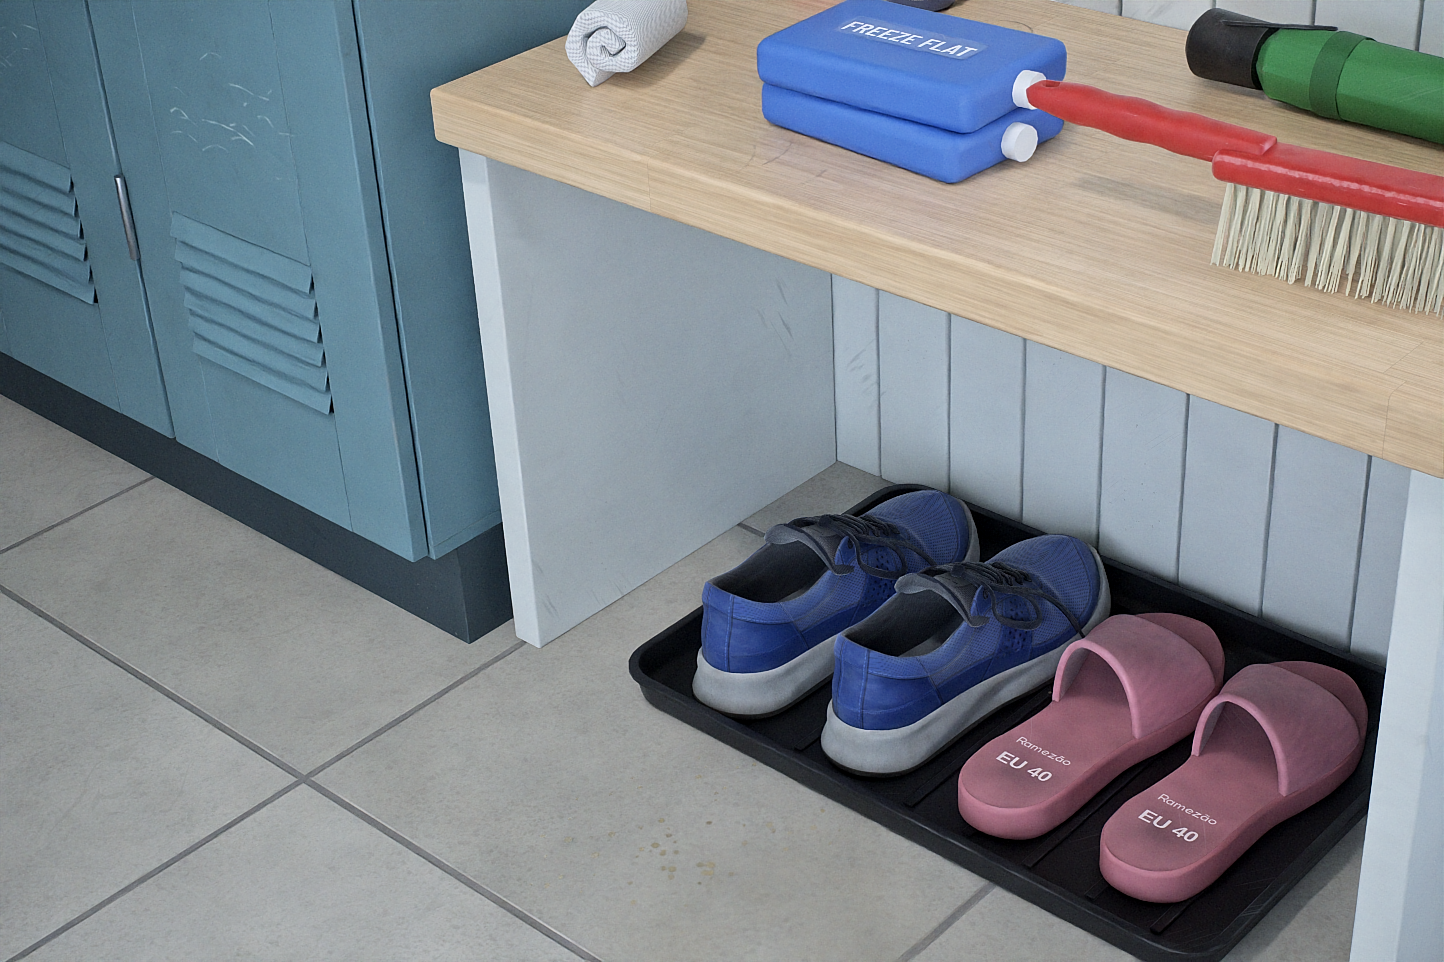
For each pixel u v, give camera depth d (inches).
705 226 54.15
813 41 54.20
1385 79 52.38
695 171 53.78
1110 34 60.25
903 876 58.84
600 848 60.45
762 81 58.62
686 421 70.37
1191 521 67.50
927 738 62.09
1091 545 68.35
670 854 60.08
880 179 52.77
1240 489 65.70
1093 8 62.19
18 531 76.21
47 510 77.31
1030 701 64.62
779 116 55.39
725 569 71.88
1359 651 65.18
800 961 56.31
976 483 73.13
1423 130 52.20
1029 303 48.06
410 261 62.07
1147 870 58.10
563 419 66.02
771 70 54.55
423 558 68.74
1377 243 48.42
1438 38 55.50
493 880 59.56
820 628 65.09
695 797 62.09
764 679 64.06
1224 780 59.60
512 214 61.75
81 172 70.11
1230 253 47.66
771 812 61.36
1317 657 64.70
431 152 61.36
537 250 62.93
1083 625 65.96
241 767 64.34
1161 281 47.40
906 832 59.74
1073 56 58.99
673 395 69.48
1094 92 48.92
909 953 56.35
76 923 58.97
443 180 62.02
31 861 61.24
